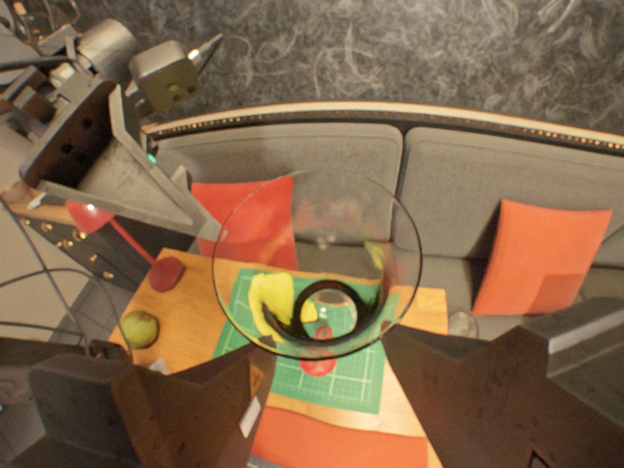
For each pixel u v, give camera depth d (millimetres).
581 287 547
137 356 351
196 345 365
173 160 643
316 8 395
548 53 317
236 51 503
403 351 66
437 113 447
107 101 74
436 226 622
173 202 99
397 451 223
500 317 553
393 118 492
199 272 480
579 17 247
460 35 362
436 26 364
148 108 146
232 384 55
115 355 228
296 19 421
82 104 64
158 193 96
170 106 160
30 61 67
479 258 695
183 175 180
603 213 378
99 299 1309
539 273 449
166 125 654
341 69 501
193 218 101
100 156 85
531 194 443
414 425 243
